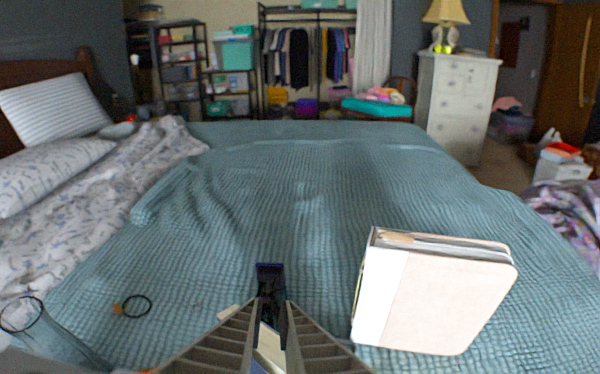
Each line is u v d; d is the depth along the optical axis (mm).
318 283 587
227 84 3856
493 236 704
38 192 790
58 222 728
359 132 1533
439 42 2283
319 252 667
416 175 1056
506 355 391
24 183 748
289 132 1564
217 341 85
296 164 1156
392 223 779
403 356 421
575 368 333
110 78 2038
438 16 2109
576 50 2313
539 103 3158
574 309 447
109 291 542
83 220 725
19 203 707
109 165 1063
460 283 326
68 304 487
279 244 698
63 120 1334
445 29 2189
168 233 741
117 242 703
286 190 942
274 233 745
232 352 84
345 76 3731
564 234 780
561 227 789
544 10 2765
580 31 2171
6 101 1048
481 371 374
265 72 3391
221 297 550
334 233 741
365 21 2779
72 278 569
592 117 2384
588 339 379
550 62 2783
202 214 832
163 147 1258
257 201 873
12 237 652
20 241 595
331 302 538
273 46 3126
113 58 2029
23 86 1156
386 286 364
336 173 1075
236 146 1347
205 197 874
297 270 622
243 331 94
